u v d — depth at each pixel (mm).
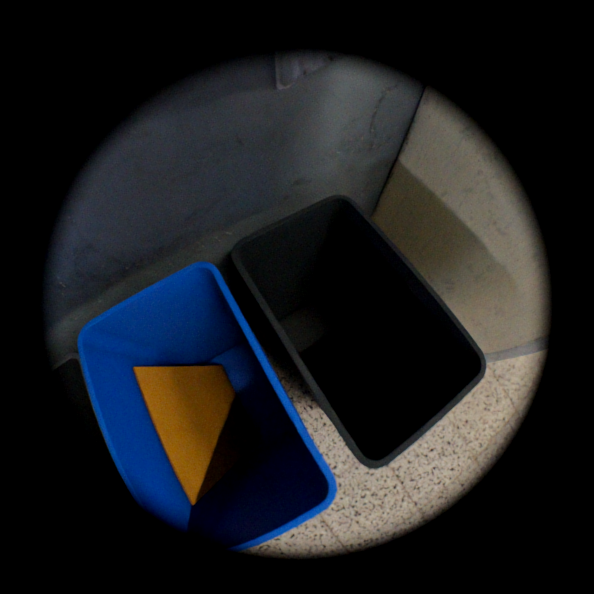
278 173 395
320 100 308
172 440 418
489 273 472
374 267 481
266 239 432
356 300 632
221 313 583
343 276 628
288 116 308
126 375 412
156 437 392
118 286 398
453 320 357
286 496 337
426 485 709
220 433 579
